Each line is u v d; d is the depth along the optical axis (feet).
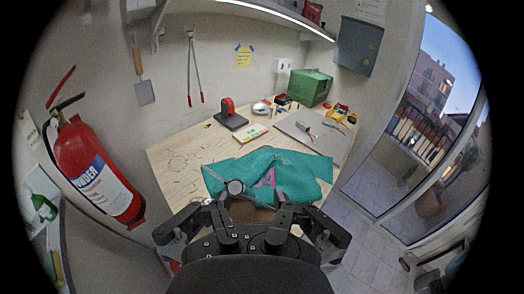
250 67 1.981
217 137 1.630
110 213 0.874
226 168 1.228
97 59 0.566
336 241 0.228
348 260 2.597
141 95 1.056
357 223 3.425
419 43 0.868
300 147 1.611
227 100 1.665
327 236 0.249
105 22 0.418
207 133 1.673
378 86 1.996
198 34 1.163
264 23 1.603
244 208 1.024
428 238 1.445
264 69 2.212
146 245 2.234
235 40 1.518
